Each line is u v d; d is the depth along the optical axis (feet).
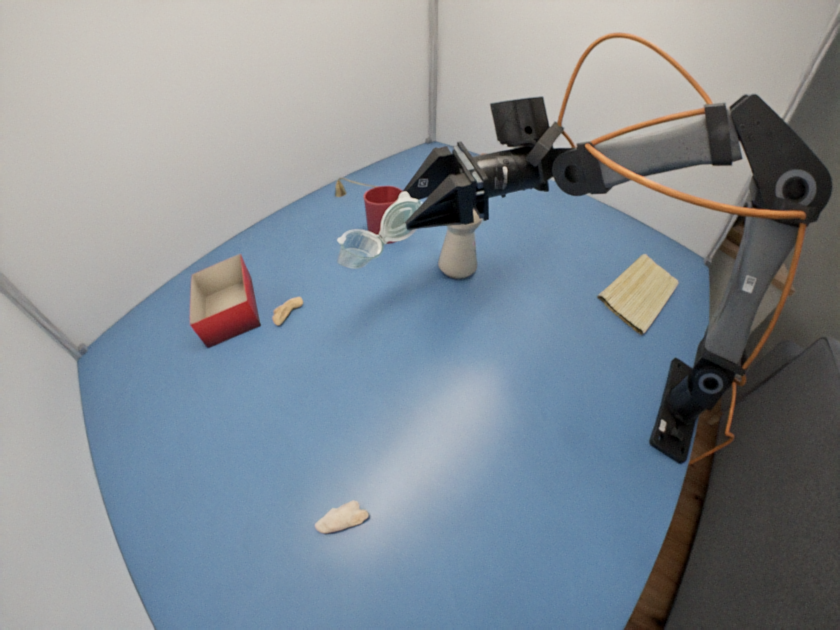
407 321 1.721
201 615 0.680
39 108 0.748
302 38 1.763
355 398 1.417
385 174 2.935
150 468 1.067
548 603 0.788
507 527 1.021
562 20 1.813
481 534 1.009
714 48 1.199
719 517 1.940
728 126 0.556
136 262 1.679
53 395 0.987
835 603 0.592
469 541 0.992
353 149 2.834
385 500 1.109
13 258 0.912
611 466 1.149
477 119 3.058
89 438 1.093
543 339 1.635
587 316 1.740
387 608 0.807
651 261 2.056
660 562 2.352
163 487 1.020
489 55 2.463
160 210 1.679
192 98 1.450
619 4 1.438
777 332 2.976
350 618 0.770
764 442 1.918
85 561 0.571
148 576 0.730
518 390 1.439
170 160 1.566
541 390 1.434
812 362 1.680
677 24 1.268
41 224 0.999
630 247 2.225
